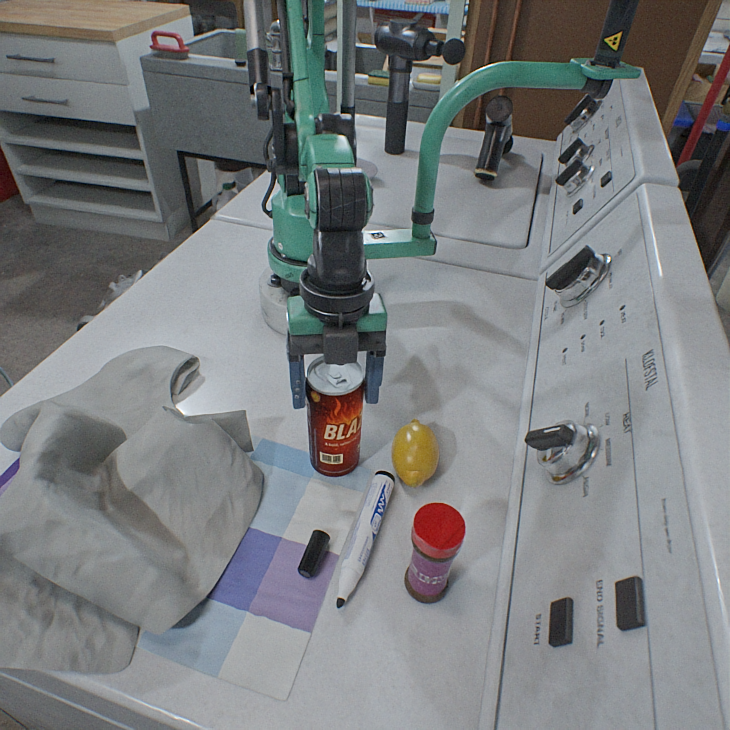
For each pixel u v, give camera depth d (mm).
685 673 268
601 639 323
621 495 381
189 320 720
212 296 763
